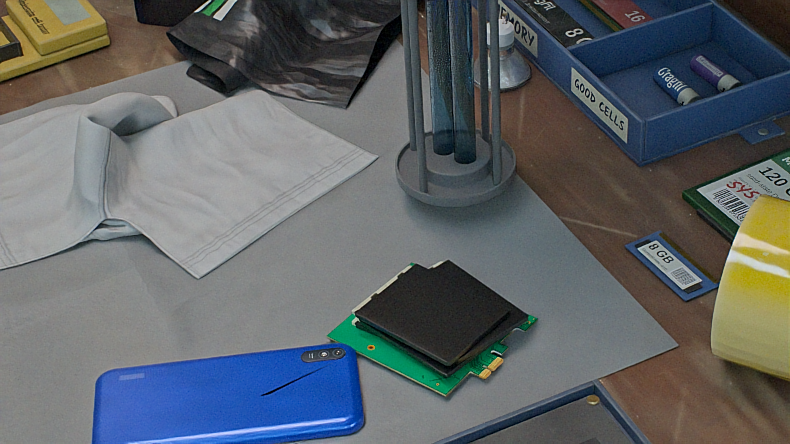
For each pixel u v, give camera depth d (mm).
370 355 985
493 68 1021
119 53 1299
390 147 1168
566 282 1036
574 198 1108
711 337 923
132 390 968
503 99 1210
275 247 1084
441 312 986
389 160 1155
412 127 1106
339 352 982
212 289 1053
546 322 1007
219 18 1259
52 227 1113
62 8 1311
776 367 914
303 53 1270
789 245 897
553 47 1200
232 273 1065
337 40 1285
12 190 1151
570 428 907
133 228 1089
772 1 1235
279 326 1020
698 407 941
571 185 1120
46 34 1280
